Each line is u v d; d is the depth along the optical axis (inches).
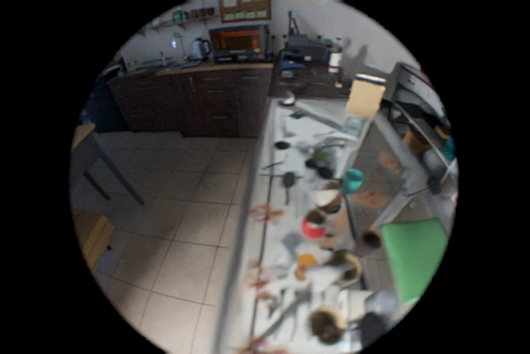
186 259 48.31
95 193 67.73
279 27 68.55
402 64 69.79
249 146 85.46
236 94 70.42
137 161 81.71
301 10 62.21
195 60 73.49
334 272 11.02
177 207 61.38
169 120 91.74
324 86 36.54
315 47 54.36
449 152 48.21
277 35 71.10
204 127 86.12
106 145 95.50
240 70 64.63
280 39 72.20
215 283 43.73
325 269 11.29
